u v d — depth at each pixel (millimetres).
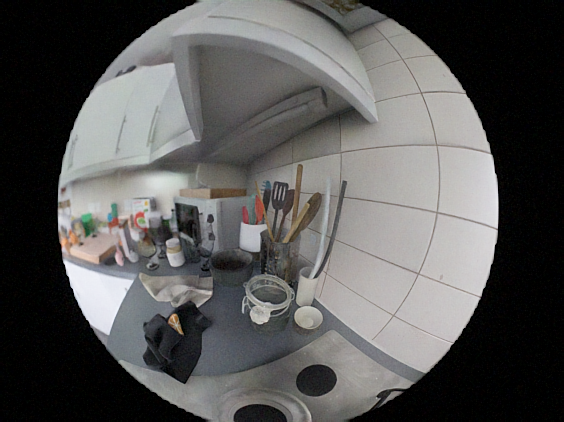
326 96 161
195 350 115
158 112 350
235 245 586
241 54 83
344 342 152
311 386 64
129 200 553
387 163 158
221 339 165
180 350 98
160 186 696
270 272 325
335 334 179
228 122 291
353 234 229
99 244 203
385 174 164
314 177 328
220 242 492
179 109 302
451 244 59
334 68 87
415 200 120
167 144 342
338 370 89
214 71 106
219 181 919
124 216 463
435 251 84
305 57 68
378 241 180
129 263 271
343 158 241
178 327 143
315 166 321
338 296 249
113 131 217
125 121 251
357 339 154
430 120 66
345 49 91
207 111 220
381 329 129
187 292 272
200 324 182
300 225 317
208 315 221
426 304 70
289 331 207
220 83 138
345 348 136
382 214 175
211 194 512
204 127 303
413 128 99
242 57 89
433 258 85
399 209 146
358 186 216
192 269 391
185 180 790
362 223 211
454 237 55
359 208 217
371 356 96
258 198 420
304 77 132
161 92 333
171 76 318
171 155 521
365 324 166
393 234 155
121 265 232
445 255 66
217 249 489
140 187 603
